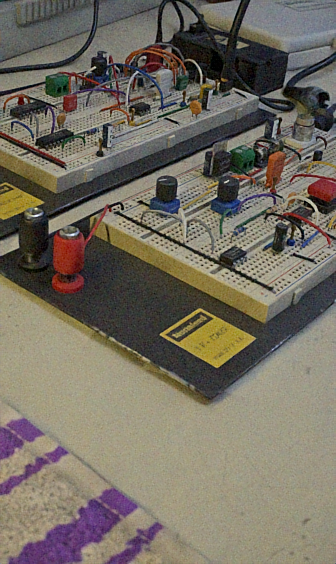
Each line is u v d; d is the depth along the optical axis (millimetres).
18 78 505
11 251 328
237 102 470
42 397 264
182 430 258
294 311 311
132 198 358
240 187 380
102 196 385
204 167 381
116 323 294
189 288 318
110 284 315
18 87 492
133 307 304
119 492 228
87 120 426
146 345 285
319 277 327
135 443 251
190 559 212
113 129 420
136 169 402
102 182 387
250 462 249
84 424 256
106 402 265
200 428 259
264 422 264
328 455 255
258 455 252
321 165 407
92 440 250
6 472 231
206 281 314
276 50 525
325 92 496
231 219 350
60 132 401
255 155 395
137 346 284
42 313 303
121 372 279
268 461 250
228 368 279
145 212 337
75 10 576
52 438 249
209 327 298
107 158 392
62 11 558
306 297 320
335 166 380
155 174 410
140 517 222
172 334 292
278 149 406
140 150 410
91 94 461
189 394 272
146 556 211
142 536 216
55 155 387
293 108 501
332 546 225
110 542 214
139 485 237
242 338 294
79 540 214
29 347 285
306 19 593
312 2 636
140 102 443
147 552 212
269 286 306
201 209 360
